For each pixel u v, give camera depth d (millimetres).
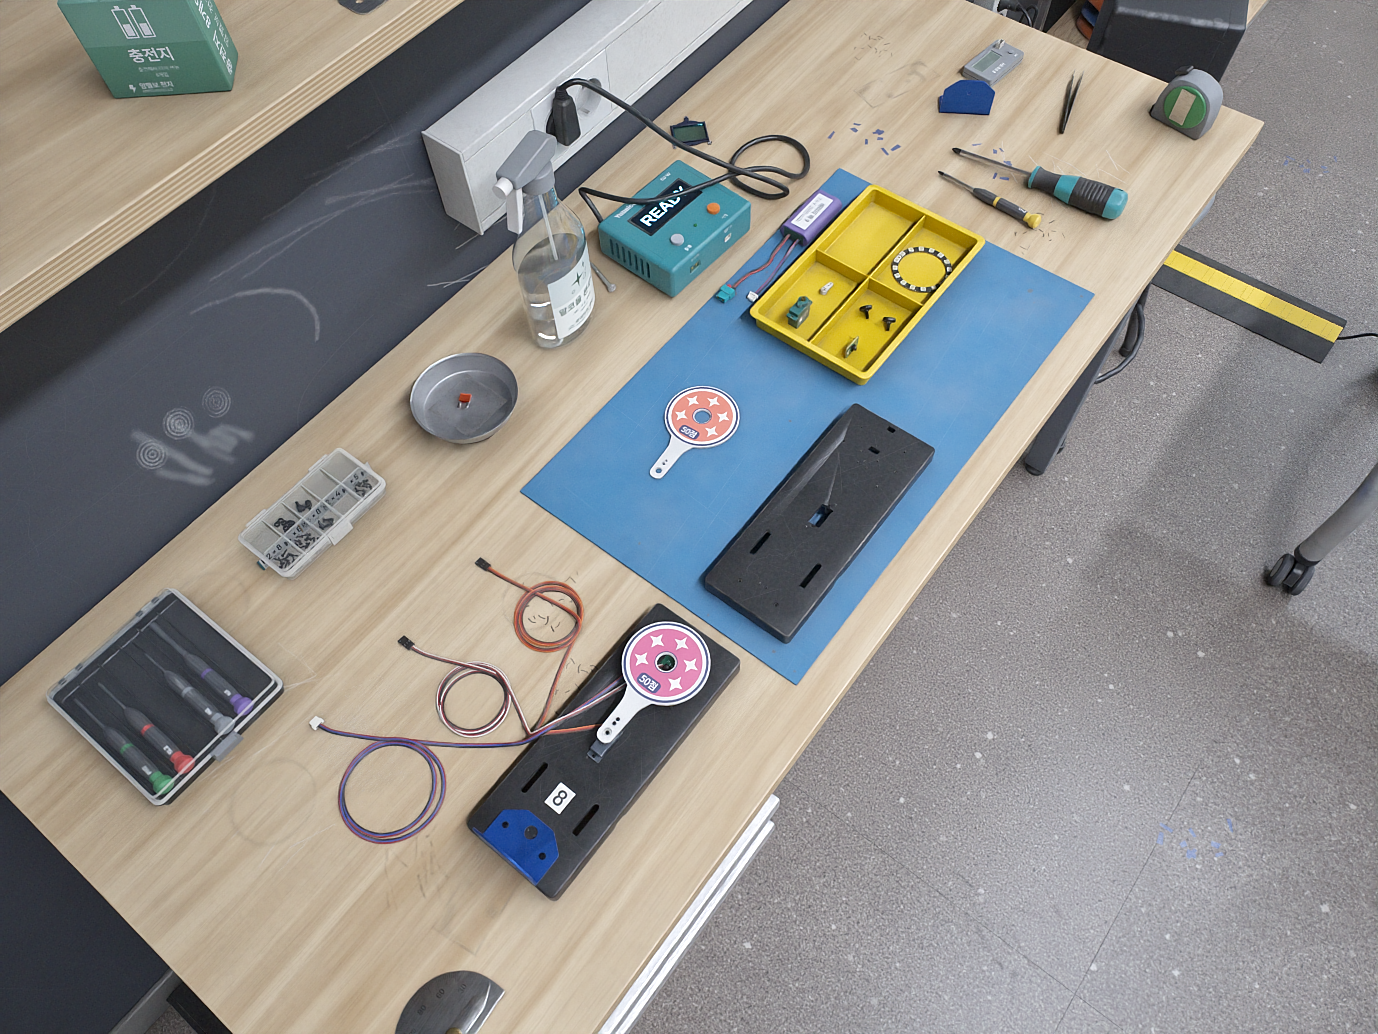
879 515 956
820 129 1246
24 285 508
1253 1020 1439
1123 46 1332
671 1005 1464
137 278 812
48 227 523
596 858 828
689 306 1114
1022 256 1137
